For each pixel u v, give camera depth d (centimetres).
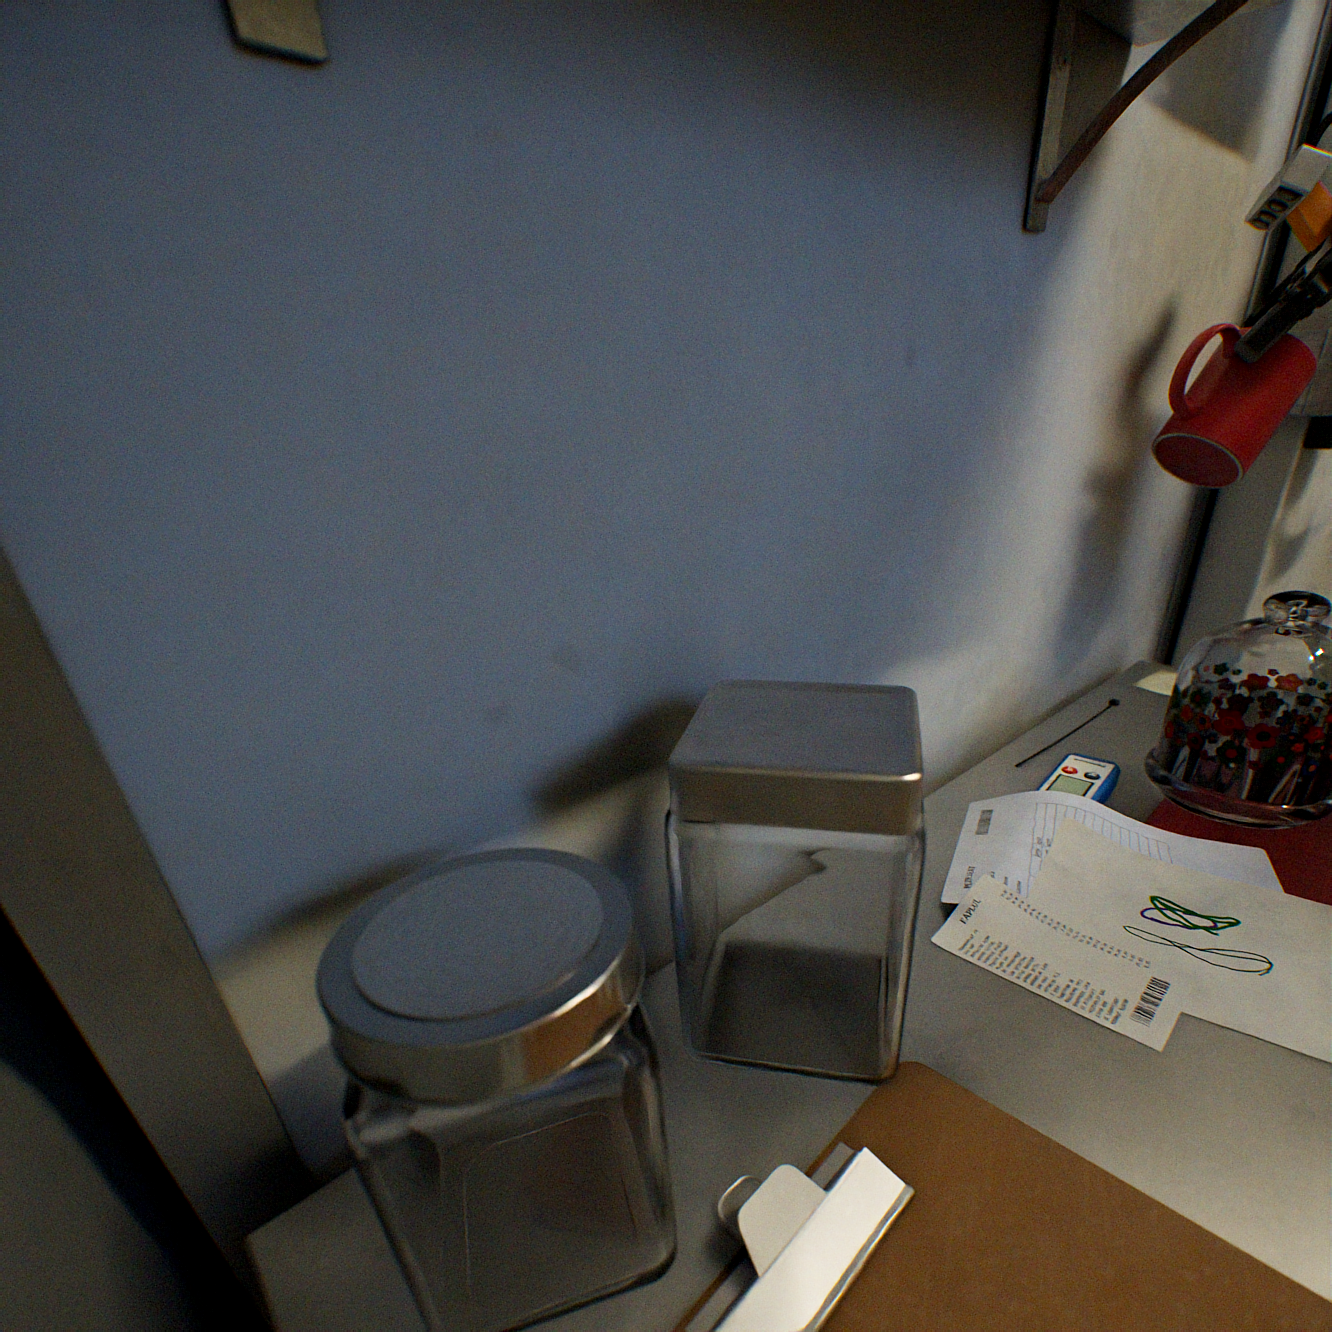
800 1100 35.1
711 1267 28.5
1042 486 61.3
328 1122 33.6
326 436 24.7
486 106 24.8
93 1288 22.3
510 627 31.8
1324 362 75.4
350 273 23.7
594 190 28.2
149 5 18.9
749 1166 32.2
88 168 19.1
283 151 21.6
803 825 28.8
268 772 26.9
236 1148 30.7
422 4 22.7
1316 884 48.3
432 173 24.3
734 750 30.0
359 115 22.5
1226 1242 28.4
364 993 21.2
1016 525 60.4
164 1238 34.2
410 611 28.6
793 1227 28.5
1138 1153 32.1
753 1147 33.0
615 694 37.0
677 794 29.4
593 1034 21.8
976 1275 27.6
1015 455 56.6
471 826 33.7
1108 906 47.0
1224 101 61.2
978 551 57.5
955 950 44.0
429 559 28.4
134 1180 33.8
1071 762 60.4
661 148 29.4
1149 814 57.1
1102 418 64.9
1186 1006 39.4
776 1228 28.2
